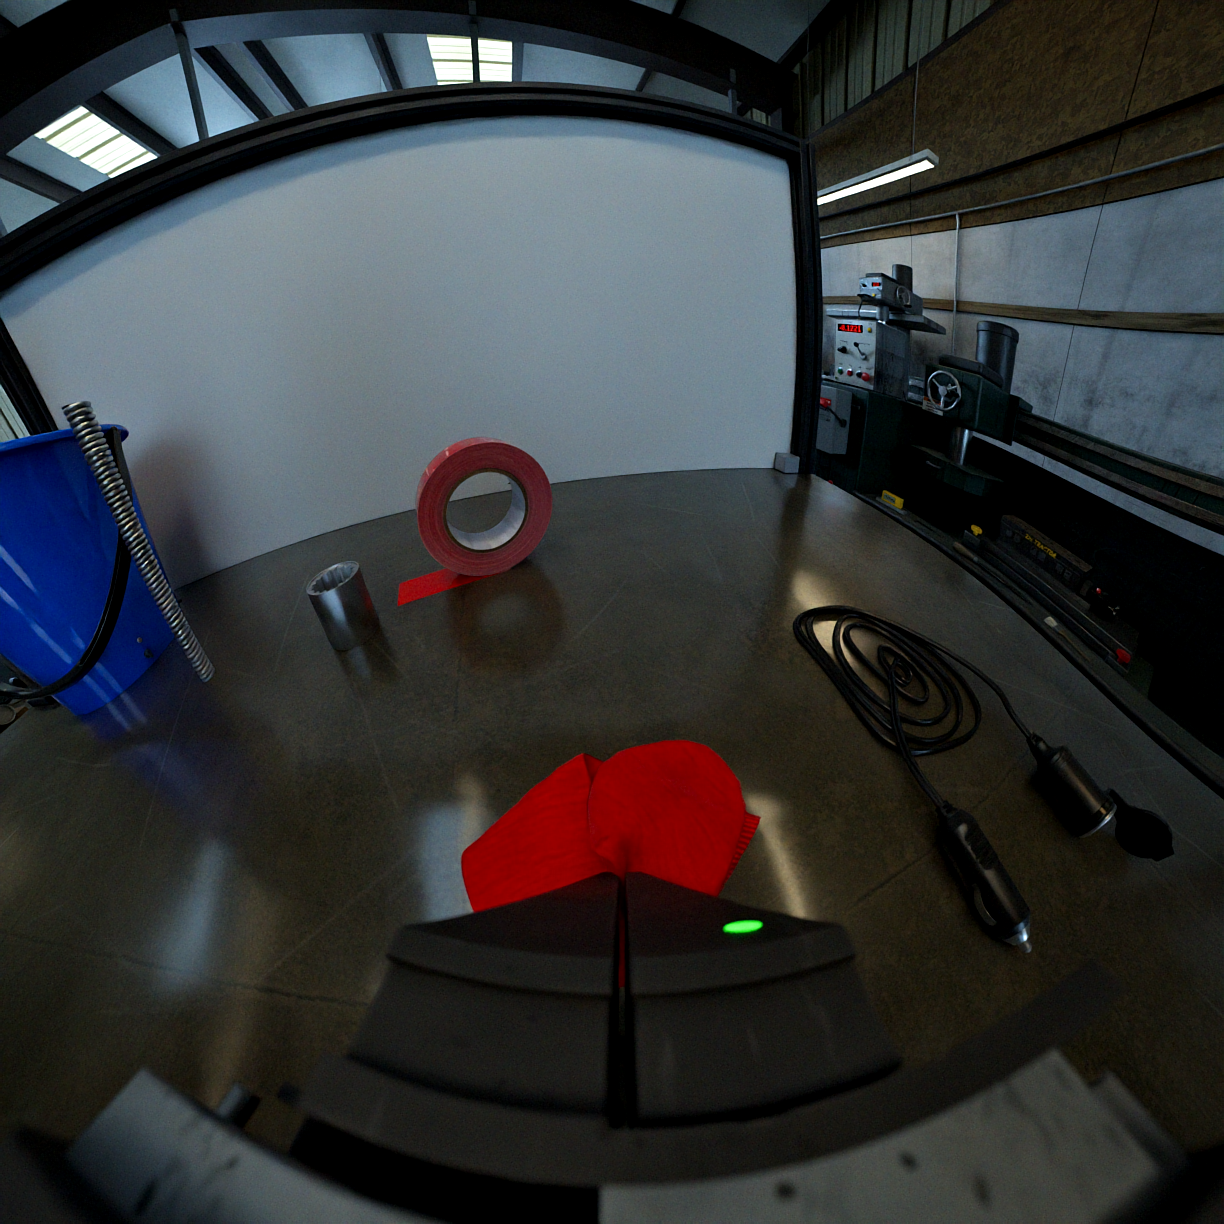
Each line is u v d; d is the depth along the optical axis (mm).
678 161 256
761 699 204
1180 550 366
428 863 132
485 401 425
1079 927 54
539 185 259
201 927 71
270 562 398
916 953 80
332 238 223
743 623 258
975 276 1039
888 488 1392
